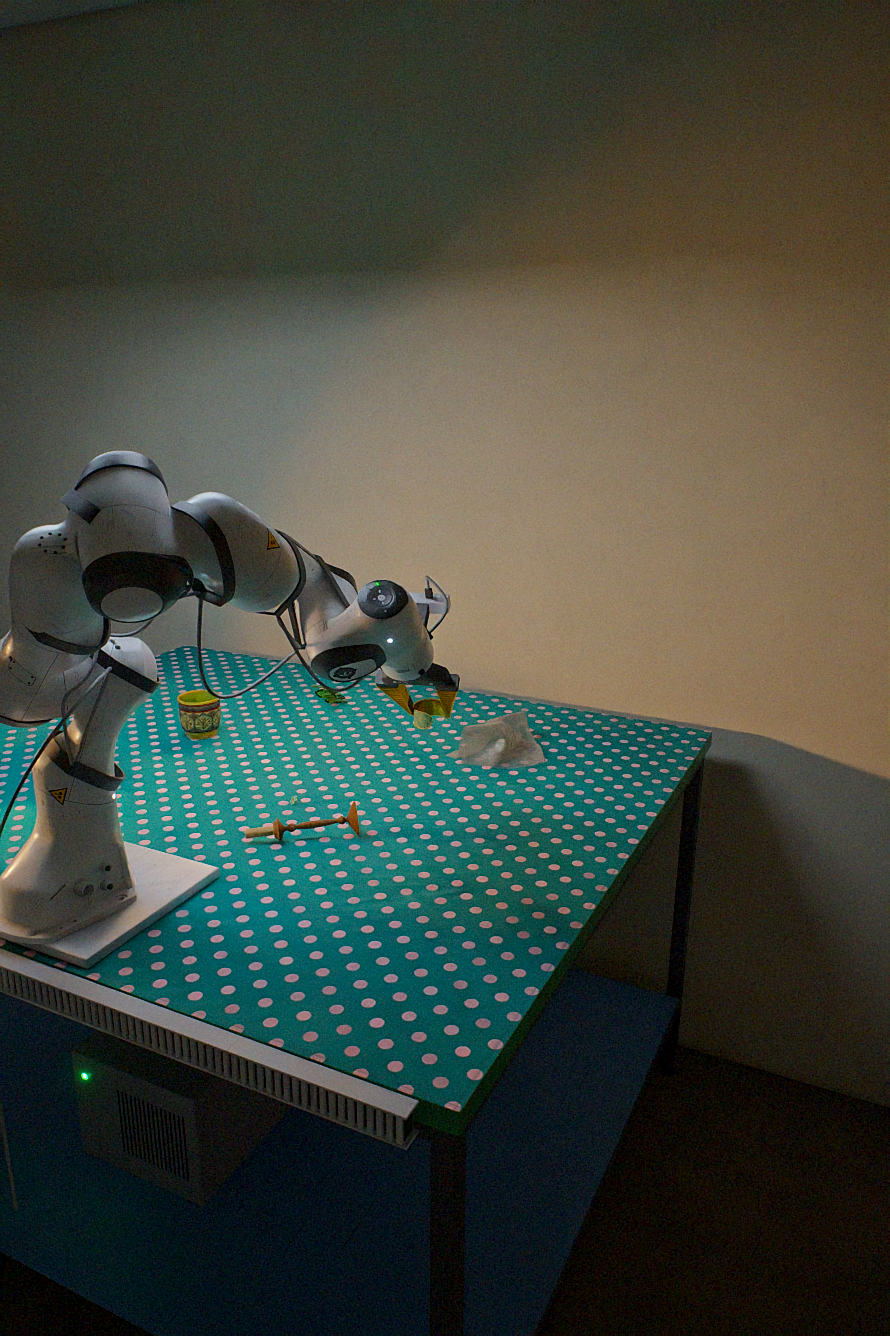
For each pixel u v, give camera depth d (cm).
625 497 222.7
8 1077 209.2
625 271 209.7
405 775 195.6
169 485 278.9
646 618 228.2
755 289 199.7
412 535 249.2
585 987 240.4
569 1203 179.1
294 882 155.6
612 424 219.6
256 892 152.7
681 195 201.0
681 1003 240.3
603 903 153.1
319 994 128.4
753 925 237.0
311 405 251.9
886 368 193.2
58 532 117.3
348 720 224.8
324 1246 170.1
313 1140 193.0
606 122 203.5
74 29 252.7
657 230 204.8
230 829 172.8
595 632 234.6
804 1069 241.3
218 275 253.6
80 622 122.4
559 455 226.8
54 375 286.6
